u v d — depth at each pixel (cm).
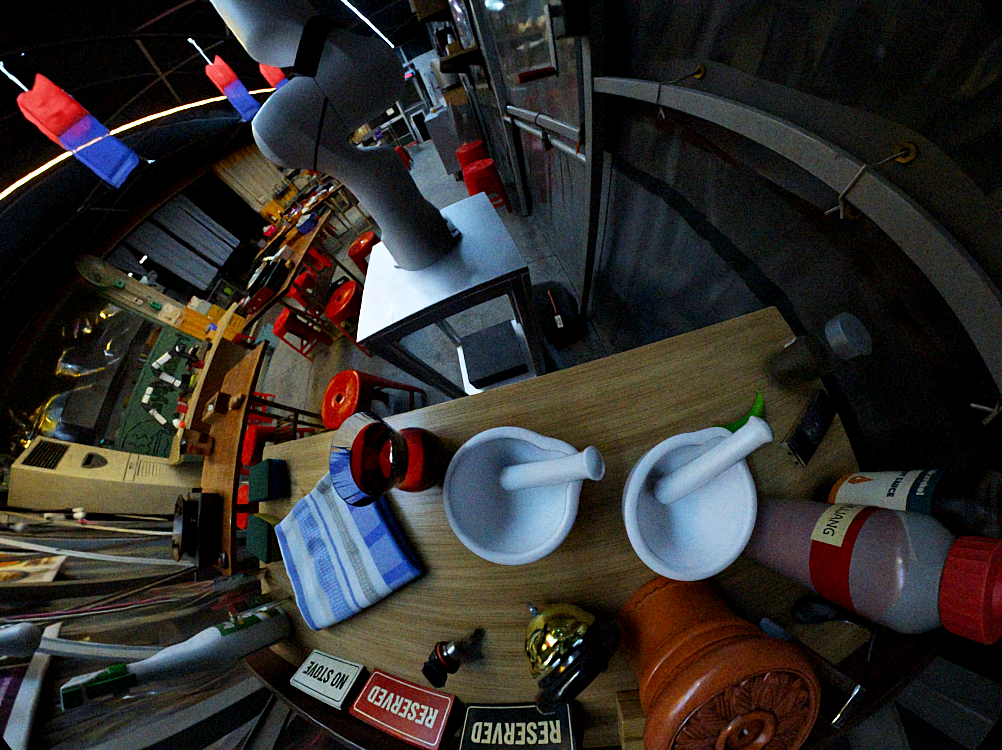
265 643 12.4
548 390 20.7
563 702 5.6
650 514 13.3
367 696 9.9
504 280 37.6
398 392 133.2
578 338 112.5
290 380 183.8
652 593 10.8
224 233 232.1
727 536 8.9
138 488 68.0
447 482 14.9
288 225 208.8
